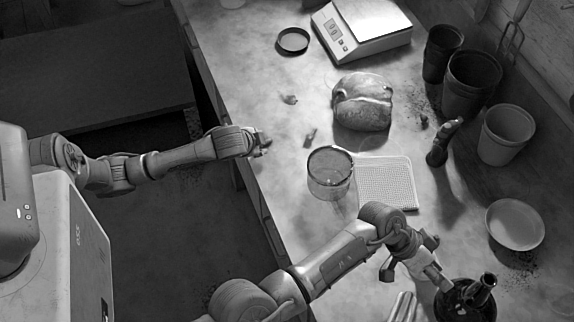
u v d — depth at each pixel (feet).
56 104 7.181
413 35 5.825
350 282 4.257
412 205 4.591
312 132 5.030
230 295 2.834
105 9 10.426
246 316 2.765
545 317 4.089
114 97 7.242
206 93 9.196
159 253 7.536
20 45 7.815
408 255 3.375
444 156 4.856
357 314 4.112
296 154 4.954
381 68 5.554
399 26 5.549
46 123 7.001
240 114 5.225
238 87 5.422
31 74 7.491
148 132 8.061
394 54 5.666
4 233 2.007
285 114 5.221
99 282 3.111
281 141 5.039
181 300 7.153
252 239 7.647
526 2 4.160
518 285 4.233
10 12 10.398
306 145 5.011
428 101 5.298
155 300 7.156
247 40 5.801
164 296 7.186
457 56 4.826
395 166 4.831
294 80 5.469
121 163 4.255
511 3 4.591
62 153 3.181
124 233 7.715
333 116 5.203
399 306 4.072
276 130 5.112
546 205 4.634
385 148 4.985
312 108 5.261
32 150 3.130
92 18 10.284
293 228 4.528
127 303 7.136
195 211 7.908
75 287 2.659
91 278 2.966
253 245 7.594
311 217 4.585
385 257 4.374
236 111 5.247
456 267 4.321
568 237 4.462
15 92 7.306
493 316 3.825
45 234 2.680
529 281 4.250
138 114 7.089
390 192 4.680
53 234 2.680
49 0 10.337
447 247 4.420
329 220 4.568
